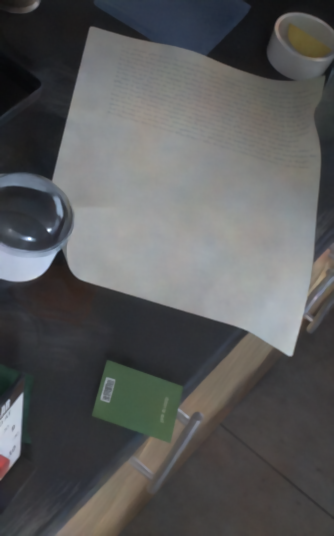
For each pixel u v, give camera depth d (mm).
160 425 1181
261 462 2254
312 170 1414
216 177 1389
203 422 1887
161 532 2132
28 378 1160
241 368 1803
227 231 1345
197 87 1469
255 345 1744
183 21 1525
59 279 1265
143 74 1465
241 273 1314
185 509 2168
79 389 1192
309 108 1453
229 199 1373
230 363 1630
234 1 1555
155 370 1221
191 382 1224
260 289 1305
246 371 1903
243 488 2215
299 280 1327
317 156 1420
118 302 1262
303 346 2429
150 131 1412
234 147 1423
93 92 1431
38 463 1136
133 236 1316
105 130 1399
